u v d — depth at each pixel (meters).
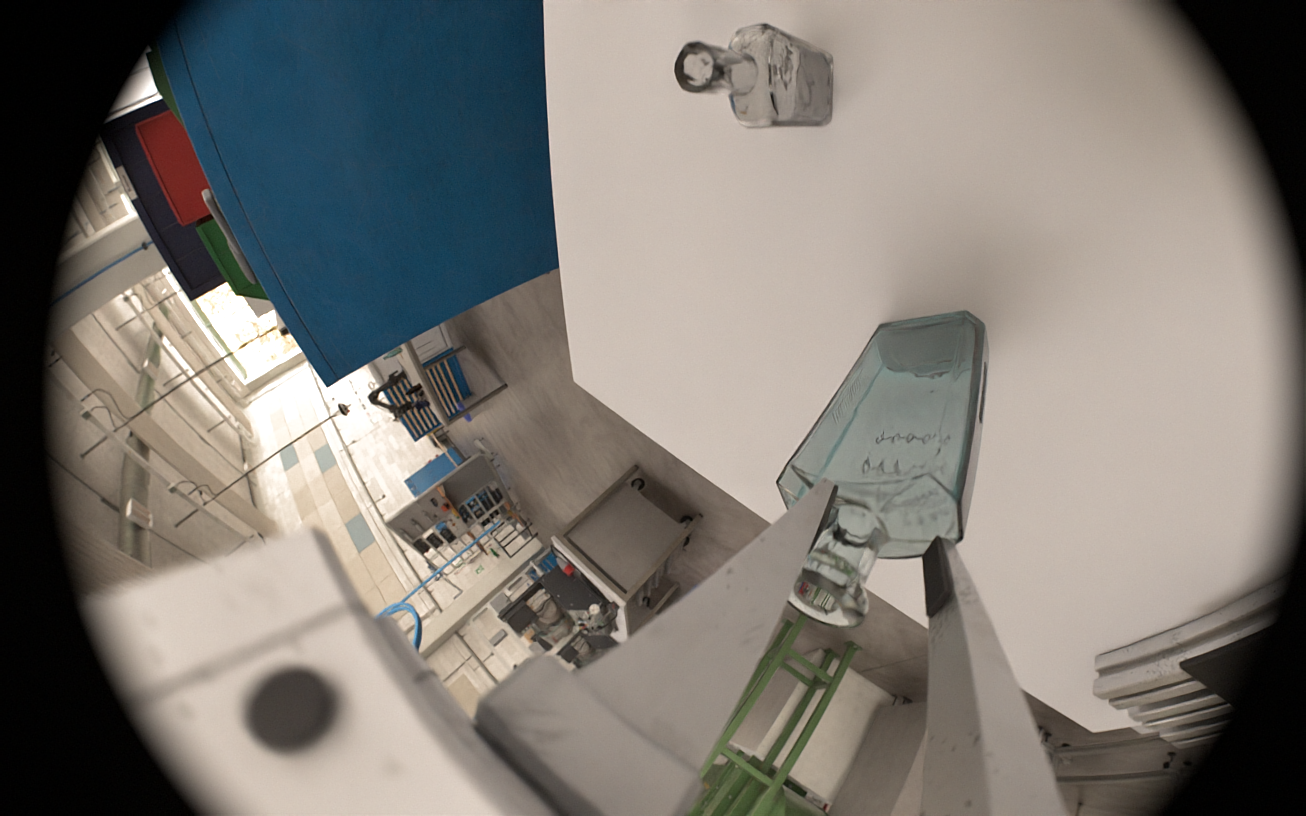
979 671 0.055
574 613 2.198
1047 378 0.174
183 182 0.366
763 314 0.290
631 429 2.339
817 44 0.159
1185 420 0.123
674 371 0.401
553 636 2.528
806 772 1.817
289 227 0.426
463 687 6.741
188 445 6.288
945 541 0.105
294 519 8.511
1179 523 0.139
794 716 2.019
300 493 9.062
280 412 10.933
